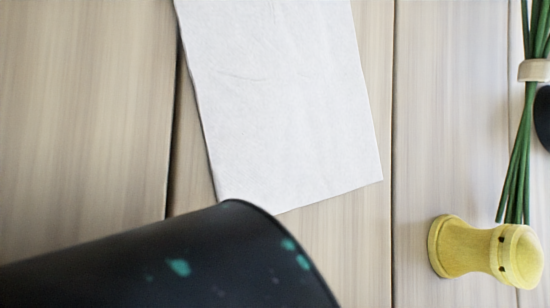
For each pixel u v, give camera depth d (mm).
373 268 240
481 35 333
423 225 271
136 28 169
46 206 145
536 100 374
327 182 221
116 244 103
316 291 97
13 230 140
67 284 86
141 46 170
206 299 87
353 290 229
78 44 156
